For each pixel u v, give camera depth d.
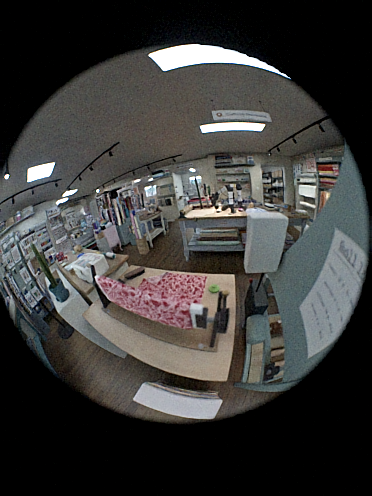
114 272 0.804
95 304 0.518
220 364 0.210
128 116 0.859
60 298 0.369
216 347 0.275
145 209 3.322
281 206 1.829
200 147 2.615
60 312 0.307
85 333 0.407
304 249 0.238
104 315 0.451
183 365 0.231
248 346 0.508
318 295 0.121
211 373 0.182
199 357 0.257
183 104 0.823
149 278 0.735
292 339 0.143
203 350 0.276
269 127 1.062
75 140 0.792
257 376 0.210
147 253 2.781
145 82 0.350
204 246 2.138
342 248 0.064
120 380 0.332
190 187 8.002
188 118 1.182
